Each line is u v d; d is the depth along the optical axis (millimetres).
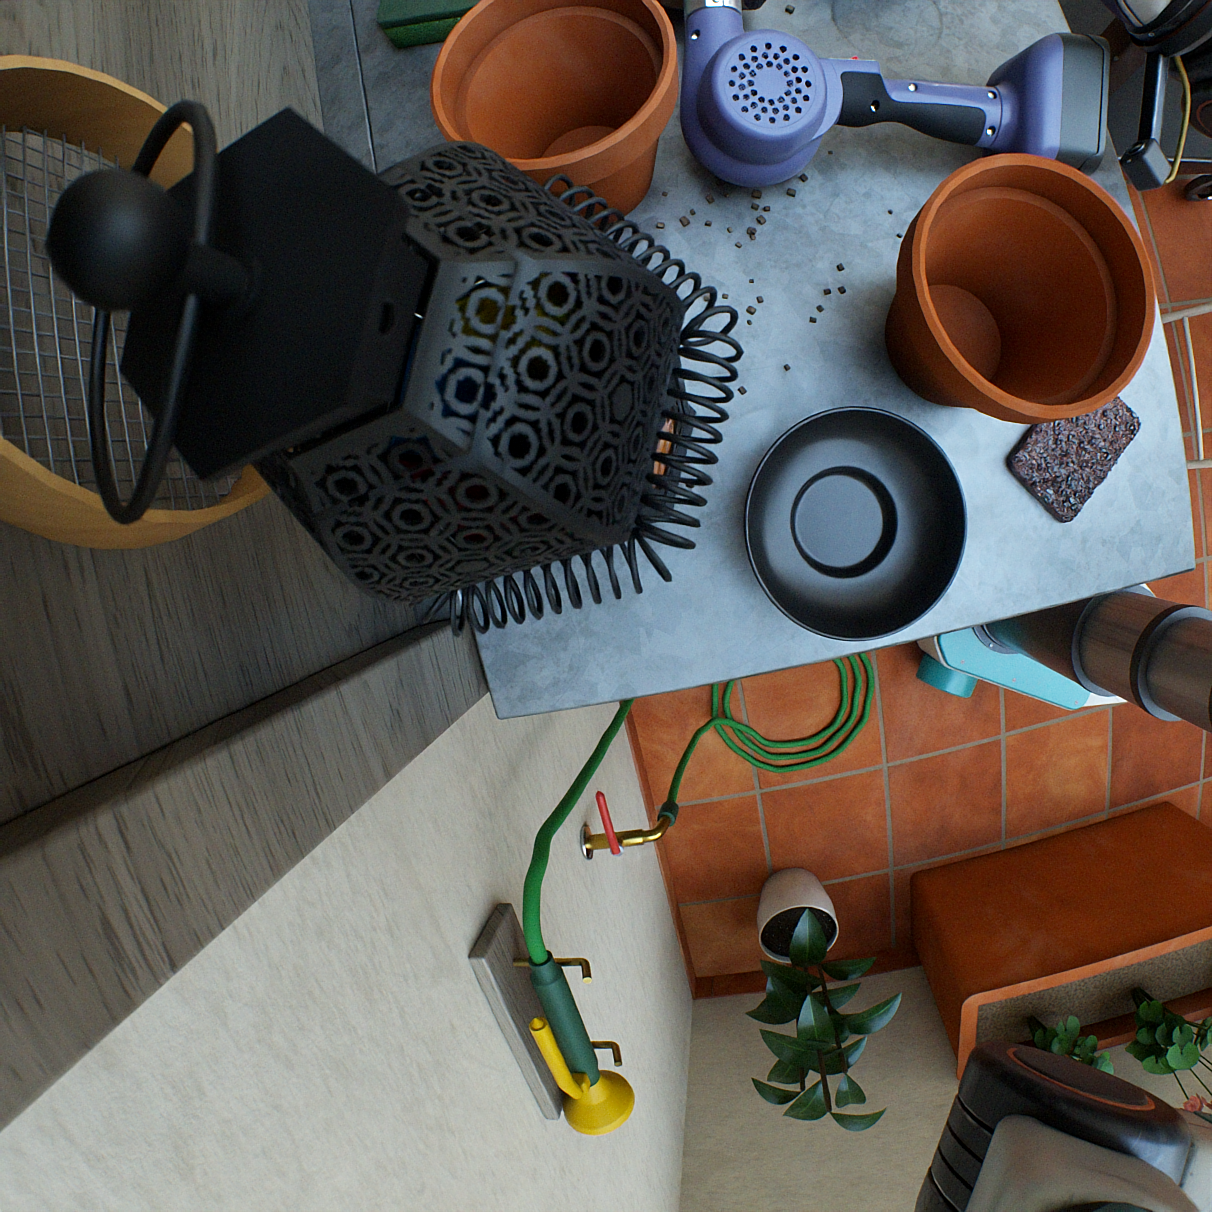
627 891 950
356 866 331
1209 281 898
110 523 136
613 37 242
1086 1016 819
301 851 198
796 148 256
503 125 286
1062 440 303
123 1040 155
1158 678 484
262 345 70
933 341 219
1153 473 301
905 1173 720
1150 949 743
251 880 169
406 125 348
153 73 196
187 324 62
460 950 416
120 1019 108
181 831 148
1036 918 940
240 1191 169
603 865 851
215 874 156
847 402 334
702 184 325
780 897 1177
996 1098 163
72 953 103
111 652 169
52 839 108
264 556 263
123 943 117
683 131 284
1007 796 1176
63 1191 110
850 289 321
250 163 66
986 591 336
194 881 147
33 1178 105
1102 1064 650
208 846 157
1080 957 802
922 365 263
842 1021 848
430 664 339
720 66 228
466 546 122
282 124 64
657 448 227
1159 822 1039
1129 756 1104
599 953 732
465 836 479
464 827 481
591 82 283
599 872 823
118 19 172
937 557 309
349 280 66
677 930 1285
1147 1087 681
